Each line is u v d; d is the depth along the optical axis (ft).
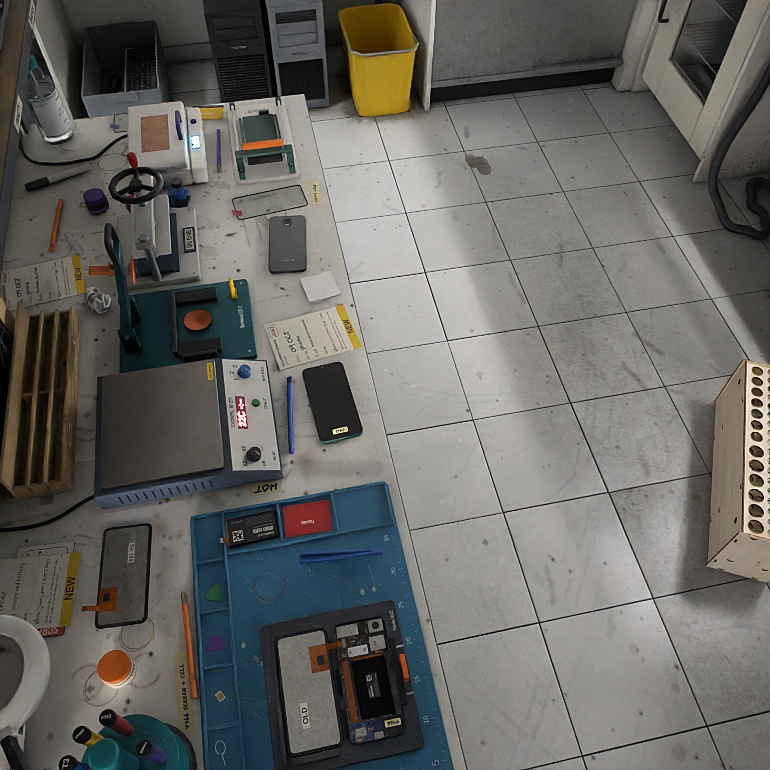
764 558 5.697
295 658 3.087
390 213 8.512
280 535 3.439
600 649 5.675
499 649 5.667
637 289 7.861
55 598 3.273
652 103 9.813
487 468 6.584
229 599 3.260
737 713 5.417
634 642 5.709
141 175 4.398
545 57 9.476
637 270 8.023
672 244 8.263
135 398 3.697
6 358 3.771
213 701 3.031
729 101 7.975
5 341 3.795
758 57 7.559
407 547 3.439
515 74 9.492
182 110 5.058
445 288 7.840
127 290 3.915
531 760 5.223
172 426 3.603
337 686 3.033
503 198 8.683
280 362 4.053
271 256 4.493
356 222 8.418
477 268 8.016
